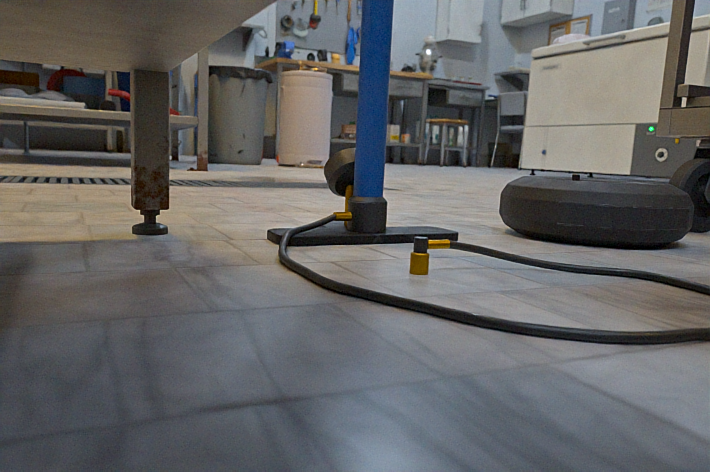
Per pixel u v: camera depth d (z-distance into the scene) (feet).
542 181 2.712
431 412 0.846
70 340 1.079
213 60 18.698
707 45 10.094
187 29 1.395
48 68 15.344
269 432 0.765
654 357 1.139
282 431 0.769
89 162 9.243
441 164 19.486
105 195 3.911
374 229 2.399
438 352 1.105
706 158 3.305
